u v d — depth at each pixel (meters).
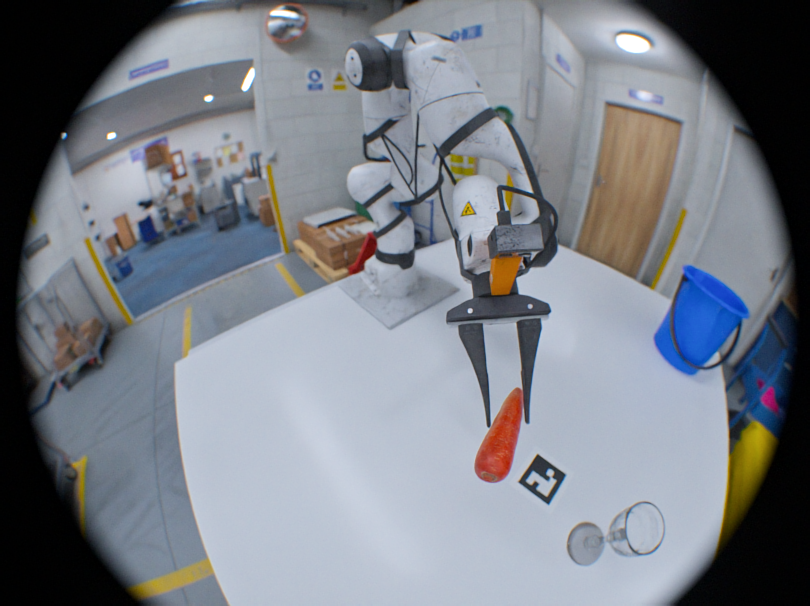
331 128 2.365
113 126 2.111
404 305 0.744
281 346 0.629
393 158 0.500
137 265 3.232
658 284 1.748
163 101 2.502
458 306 0.314
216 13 0.837
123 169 3.597
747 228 0.830
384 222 0.647
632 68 1.197
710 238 1.189
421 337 0.656
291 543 0.279
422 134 2.157
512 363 0.579
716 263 1.205
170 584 0.403
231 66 2.434
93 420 0.900
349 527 0.311
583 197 2.496
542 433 0.430
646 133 1.549
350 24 1.654
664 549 0.186
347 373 0.564
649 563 0.180
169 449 0.935
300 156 2.339
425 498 0.352
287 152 2.223
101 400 1.048
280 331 0.676
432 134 0.322
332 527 0.309
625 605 0.140
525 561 0.253
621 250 2.430
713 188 0.968
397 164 0.528
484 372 0.292
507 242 0.190
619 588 0.169
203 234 4.060
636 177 1.900
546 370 0.555
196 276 2.550
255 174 4.351
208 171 5.549
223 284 2.337
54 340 0.981
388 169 0.570
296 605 0.199
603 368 0.545
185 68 1.044
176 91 2.397
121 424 0.959
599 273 0.962
